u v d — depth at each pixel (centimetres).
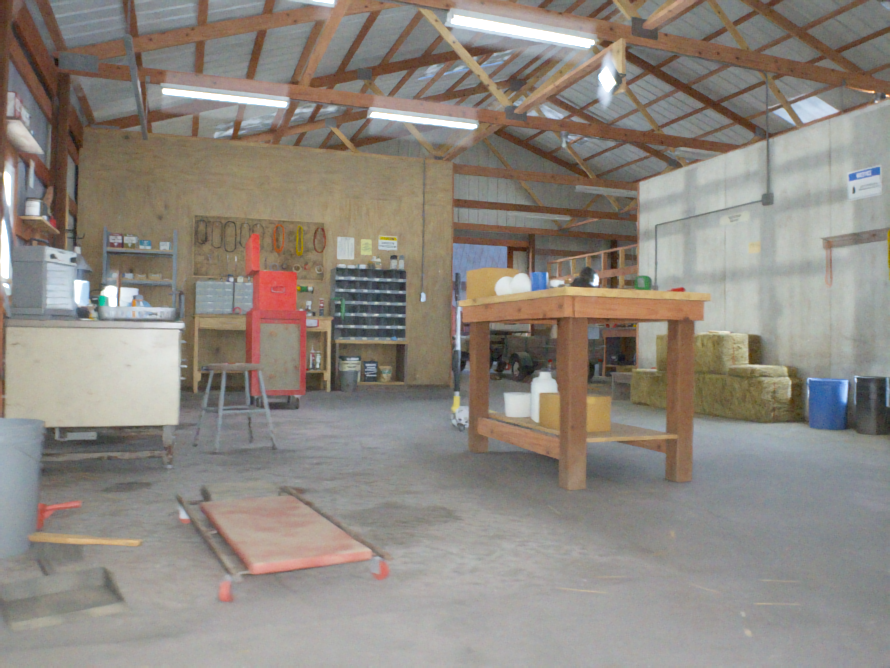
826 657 142.0
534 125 819.6
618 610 168.8
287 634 152.5
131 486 300.8
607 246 1714.9
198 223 867.9
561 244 1672.2
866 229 536.3
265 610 166.0
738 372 597.6
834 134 564.1
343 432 490.6
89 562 197.6
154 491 292.1
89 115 848.8
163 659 138.6
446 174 980.8
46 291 327.4
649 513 266.5
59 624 153.7
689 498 292.7
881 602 172.6
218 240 875.9
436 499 287.0
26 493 204.0
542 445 334.0
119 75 669.7
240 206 887.4
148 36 678.5
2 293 287.3
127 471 334.2
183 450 400.5
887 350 518.4
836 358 560.9
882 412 498.9
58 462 353.5
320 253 918.9
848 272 551.3
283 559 173.4
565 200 1676.4
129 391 322.7
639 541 228.5
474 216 1597.6
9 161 499.5
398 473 342.2
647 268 797.9
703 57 604.5
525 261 1648.8
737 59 615.9
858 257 542.9
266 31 759.1
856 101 1084.3
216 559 203.7
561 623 160.7
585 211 1400.5
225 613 163.5
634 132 866.0
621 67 569.2
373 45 929.1
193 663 137.3
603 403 336.7
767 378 577.0
